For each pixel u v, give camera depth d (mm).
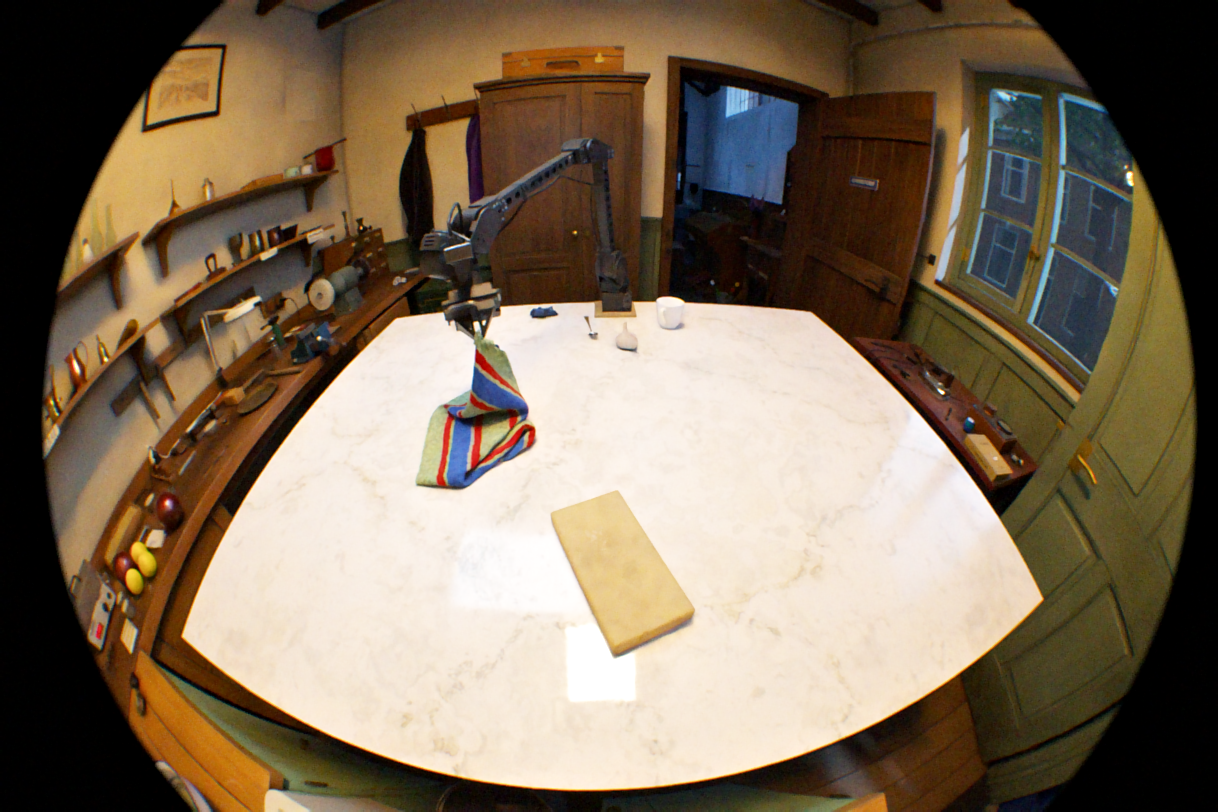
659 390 804
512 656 357
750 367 901
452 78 1340
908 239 1231
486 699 309
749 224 3332
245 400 826
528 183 617
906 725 700
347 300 1394
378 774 454
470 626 382
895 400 805
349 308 1422
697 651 368
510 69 1109
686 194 5139
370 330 1391
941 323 1333
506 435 642
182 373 668
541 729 288
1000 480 707
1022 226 703
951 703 689
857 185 1472
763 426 708
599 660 361
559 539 487
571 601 423
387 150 1563
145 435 459
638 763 260
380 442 648
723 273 3721
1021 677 441
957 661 276
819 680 317
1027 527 659
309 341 1032
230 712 264
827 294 2020
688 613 383
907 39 685
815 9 981
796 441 672
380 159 1590
